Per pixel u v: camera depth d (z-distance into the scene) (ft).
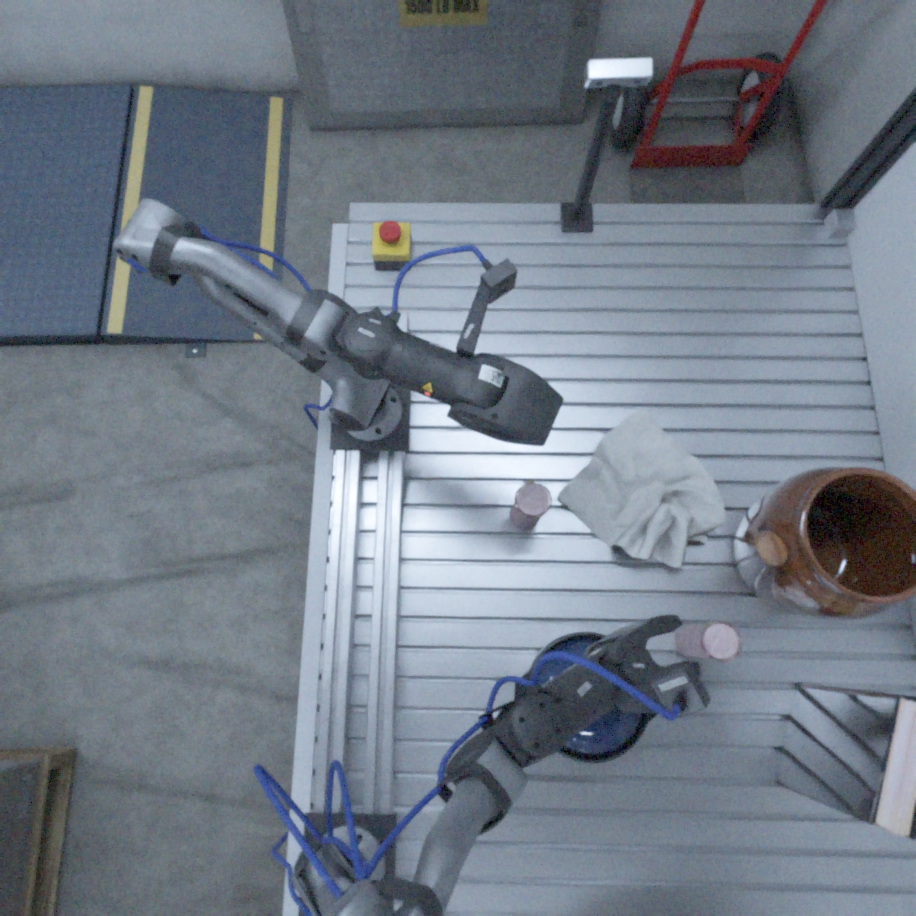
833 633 3.426
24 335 6.374
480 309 2.608
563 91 6.852
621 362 3.860
